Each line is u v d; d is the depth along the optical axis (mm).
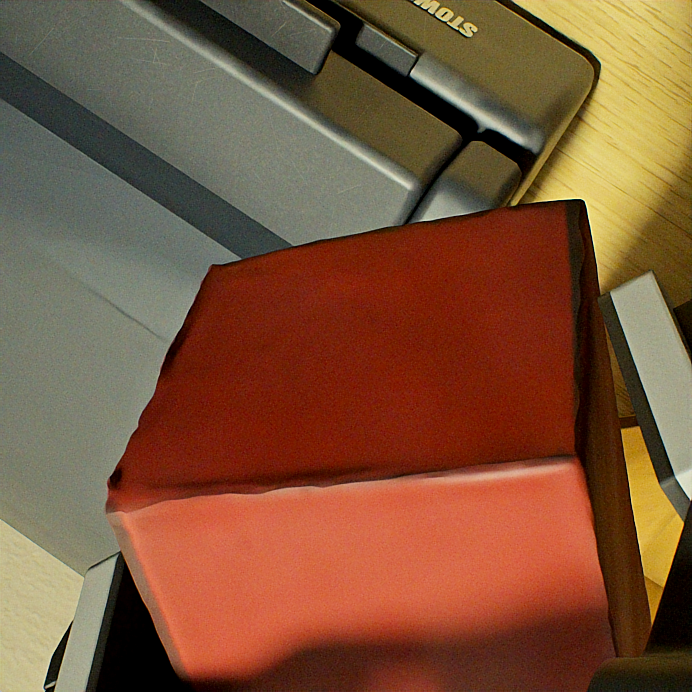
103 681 141
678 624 98
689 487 112
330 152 358
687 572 101
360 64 398
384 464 126
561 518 124
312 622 136
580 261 147
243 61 359
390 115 370
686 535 104
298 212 373
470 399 131
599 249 482
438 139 371
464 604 132
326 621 136
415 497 125
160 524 132
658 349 127
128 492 133
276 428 136
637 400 123
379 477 125
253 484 129
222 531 131
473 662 136
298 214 374
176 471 134
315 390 140
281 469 130
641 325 132
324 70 372
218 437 137
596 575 127
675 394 121
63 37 376
